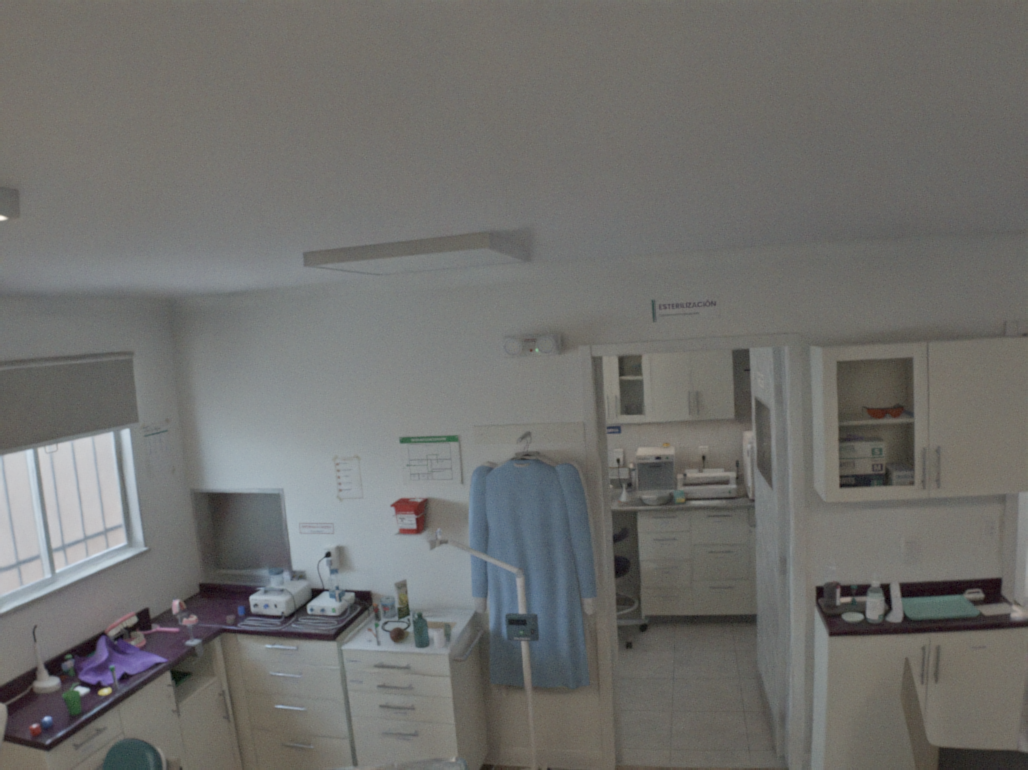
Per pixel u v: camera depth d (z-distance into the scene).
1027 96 0.922
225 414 3.803
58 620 2.935
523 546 3.330
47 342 2.994
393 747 3.220
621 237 2.520
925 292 3.038
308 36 0.642
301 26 0.618
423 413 3.566
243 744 3.459
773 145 1.215
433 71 0.767
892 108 0.993
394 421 3.601
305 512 3.752
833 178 1.554
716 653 4.731
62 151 0.902
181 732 3.038
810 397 3.182
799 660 3.277
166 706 2.963
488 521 3.364
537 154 1.197
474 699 3.440
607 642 3.468
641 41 0.717
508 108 0.926
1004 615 2.809
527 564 3.336
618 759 3.584
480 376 3.489
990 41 0.717
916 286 3.044
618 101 0.923
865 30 0.695
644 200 1.744
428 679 3.148
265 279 3.123
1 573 2.729
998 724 2.793
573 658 3.330
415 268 2.699
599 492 3.409
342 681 3.310
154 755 1.554
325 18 0.607
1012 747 2.786
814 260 3.127
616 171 1.377
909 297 3.054
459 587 3.608
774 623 3.547
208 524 3.999
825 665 2.971
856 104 0.971
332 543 3.735
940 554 3.114
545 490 3.280
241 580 3.902
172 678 3.332
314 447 3.707
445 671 3.127
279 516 3.932
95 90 0.704
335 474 3.695
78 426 3.097
